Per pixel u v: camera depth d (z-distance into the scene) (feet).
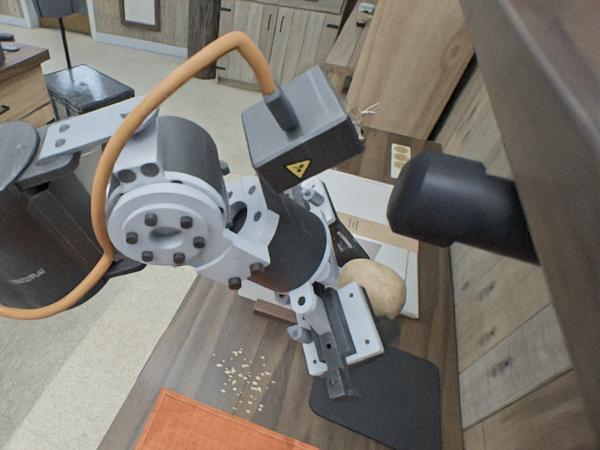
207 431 1.637
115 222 0.528
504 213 0.400
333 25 8.952
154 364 1.857
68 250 0.626
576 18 0.556
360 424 1.663
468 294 2.054
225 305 2.119
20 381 4.714
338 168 3.119
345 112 0.452
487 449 1.482
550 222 0.314
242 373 1.835
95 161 6.723
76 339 5.158
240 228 0.707
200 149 0.560
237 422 1.666
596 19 0.555
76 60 12.494
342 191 2.830
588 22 0.541
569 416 1.169
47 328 5.266
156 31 12.713
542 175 0.348
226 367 1.856
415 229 0.437
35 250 0.587
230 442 1.607
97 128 0.514
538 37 0.481
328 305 0.715
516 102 0.452
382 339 0.656
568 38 0.482
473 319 1.915
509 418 1.420
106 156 0.450
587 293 0.251
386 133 3.591
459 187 0.403
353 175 2.988
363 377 1.820
